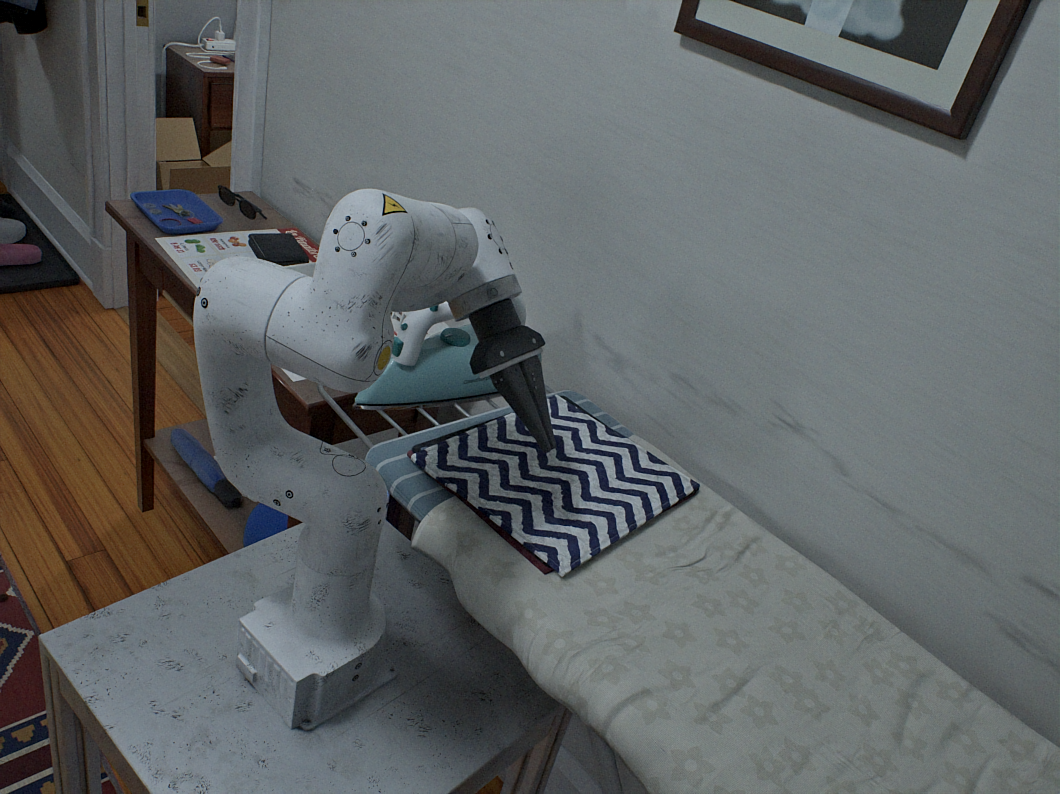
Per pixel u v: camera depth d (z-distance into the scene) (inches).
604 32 47.21
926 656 38.03
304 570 35.06
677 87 44.60
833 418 42.24
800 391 43.23
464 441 43.73
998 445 36.87
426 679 40.00
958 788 32.49
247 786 33.95
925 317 37.95
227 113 133.60
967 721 35.45
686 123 44.68
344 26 64.38
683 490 43.97
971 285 36.27
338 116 67.49
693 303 46.81
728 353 45.87
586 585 37.45
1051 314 34.31
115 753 34.91
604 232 50.31
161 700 36.27
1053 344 34.49
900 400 39.58
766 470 45.72
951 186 35.99
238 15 73.56
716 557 40.88
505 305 36.28
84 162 111.72
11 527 80.55
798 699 34.54
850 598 40.22
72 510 83.93
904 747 33.61
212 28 141.53
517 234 55.67
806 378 42.83
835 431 42.31
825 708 34.44
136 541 82.36
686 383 48.34
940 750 33.86
